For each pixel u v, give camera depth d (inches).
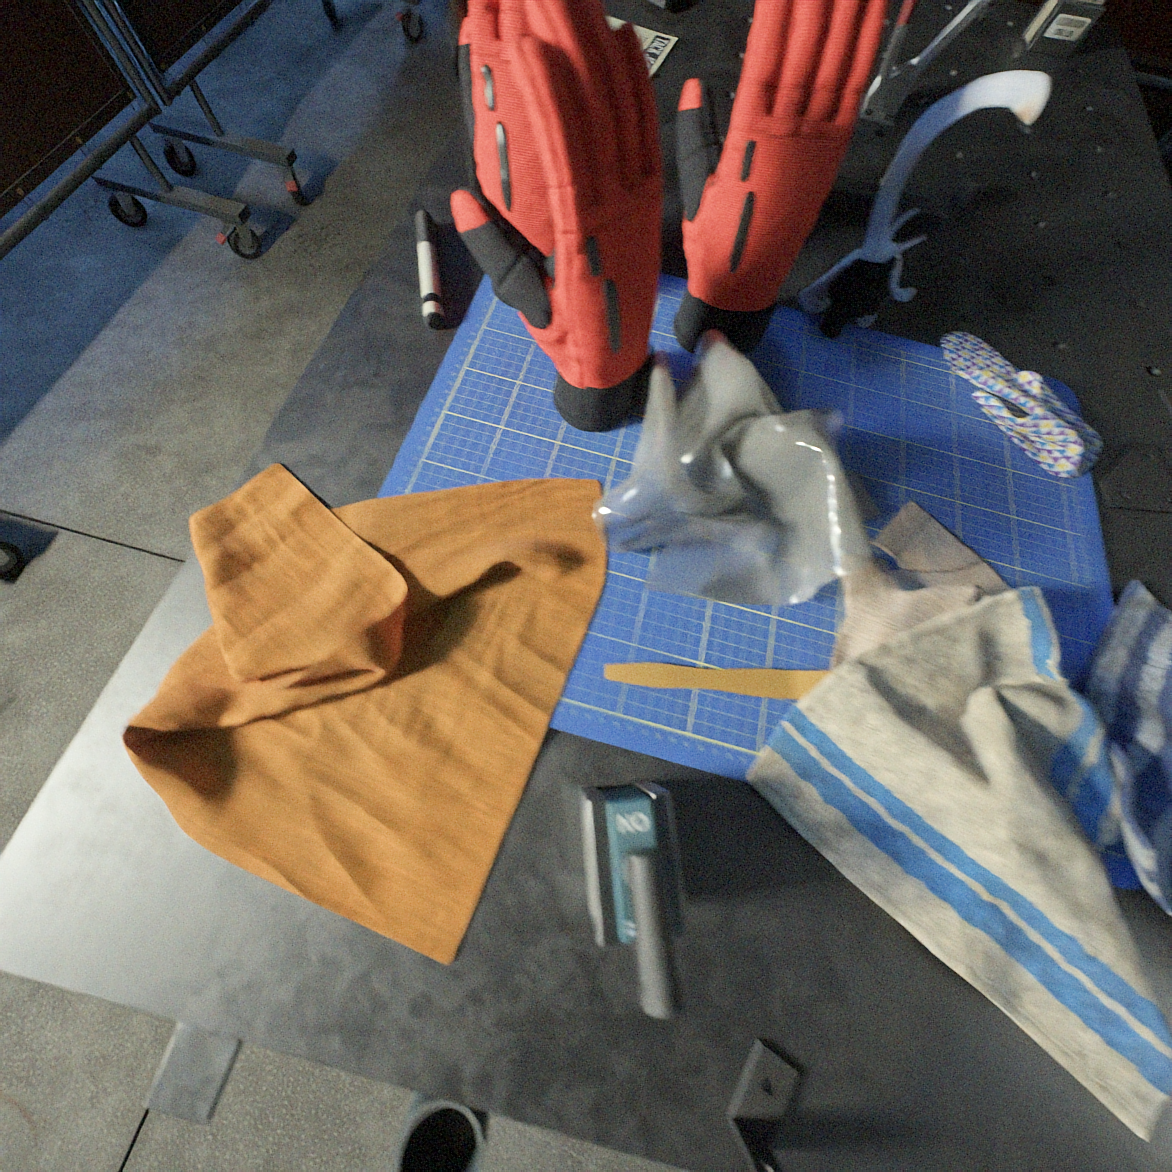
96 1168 31.44
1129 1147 9.83
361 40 79.66
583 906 10.50
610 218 9.56
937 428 16.09
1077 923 10.05
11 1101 32.20
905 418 16.12
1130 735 12.32
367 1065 9.26
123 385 52.47
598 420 14.31
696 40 23.98
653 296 11.91
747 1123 9.35
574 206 9.04
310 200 65.20
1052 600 14.10
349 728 11.32
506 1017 9.71
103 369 52.97
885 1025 10.21
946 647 12.29
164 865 10.11
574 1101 9.34
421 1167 9.75
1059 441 15.30
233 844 10.29
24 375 51.85
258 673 10.96
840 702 11.62
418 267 16.84
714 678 12.25
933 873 10.86
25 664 41.76
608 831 9.33
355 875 10.30
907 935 10.84
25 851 9.99
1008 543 14.69
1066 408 16.11
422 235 16.41
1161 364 18.40
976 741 11.26
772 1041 9.94
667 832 9.40
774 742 11.79
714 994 10.14
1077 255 20.40
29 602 43.61
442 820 10.80
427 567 12.54
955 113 12.45
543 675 12.01
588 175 9.05
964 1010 10.42
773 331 17.03
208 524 12.53
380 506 13.25
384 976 9.77
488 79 11.50
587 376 12.72
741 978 10.28
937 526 14.58
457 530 13.20
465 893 10.35
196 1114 10.40
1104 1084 10.00
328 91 74.04
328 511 13.18
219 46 56.26
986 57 25.98
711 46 23.90
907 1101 9.78
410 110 74.13
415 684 11.66
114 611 43.97
